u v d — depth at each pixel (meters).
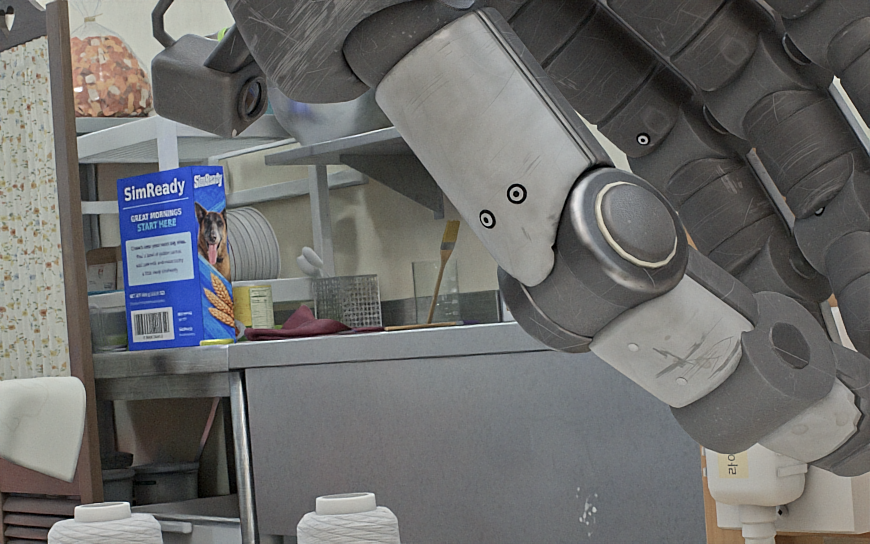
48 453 2.631
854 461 0.390
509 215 0.366
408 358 2.587
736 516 0.636
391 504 2.638
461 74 0.367
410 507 2.605
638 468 2.254
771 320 0.378
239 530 3.185
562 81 0.453
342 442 2.722
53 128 3.163
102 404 4.447
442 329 2.525
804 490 0.612
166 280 3.243
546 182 0.364
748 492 0.602
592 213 0.362
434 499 2.562
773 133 0.430
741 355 0.370
